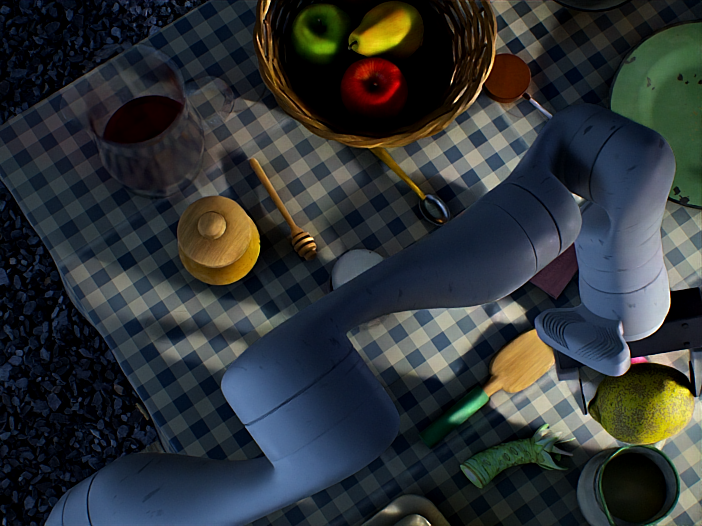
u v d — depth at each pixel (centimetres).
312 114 153.5
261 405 90.7
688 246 155.7
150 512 99.0
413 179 157.7
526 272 100.5
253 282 154.8
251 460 100.2
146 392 151.9
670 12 162.6
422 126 151.6
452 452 150.2
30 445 227.6
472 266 97.8
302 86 159.1
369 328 153.5
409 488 149.2
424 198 156.2
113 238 156.0
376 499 148.9
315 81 159.7
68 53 242.5
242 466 99.3
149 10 244.0
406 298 96.7
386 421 92.1
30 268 232.7
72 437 225.9
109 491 101.0
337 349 91.9
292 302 154.2
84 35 243.2
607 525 141.9
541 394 151.7
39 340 230.4
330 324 92.3
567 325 116.8
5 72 241.5
